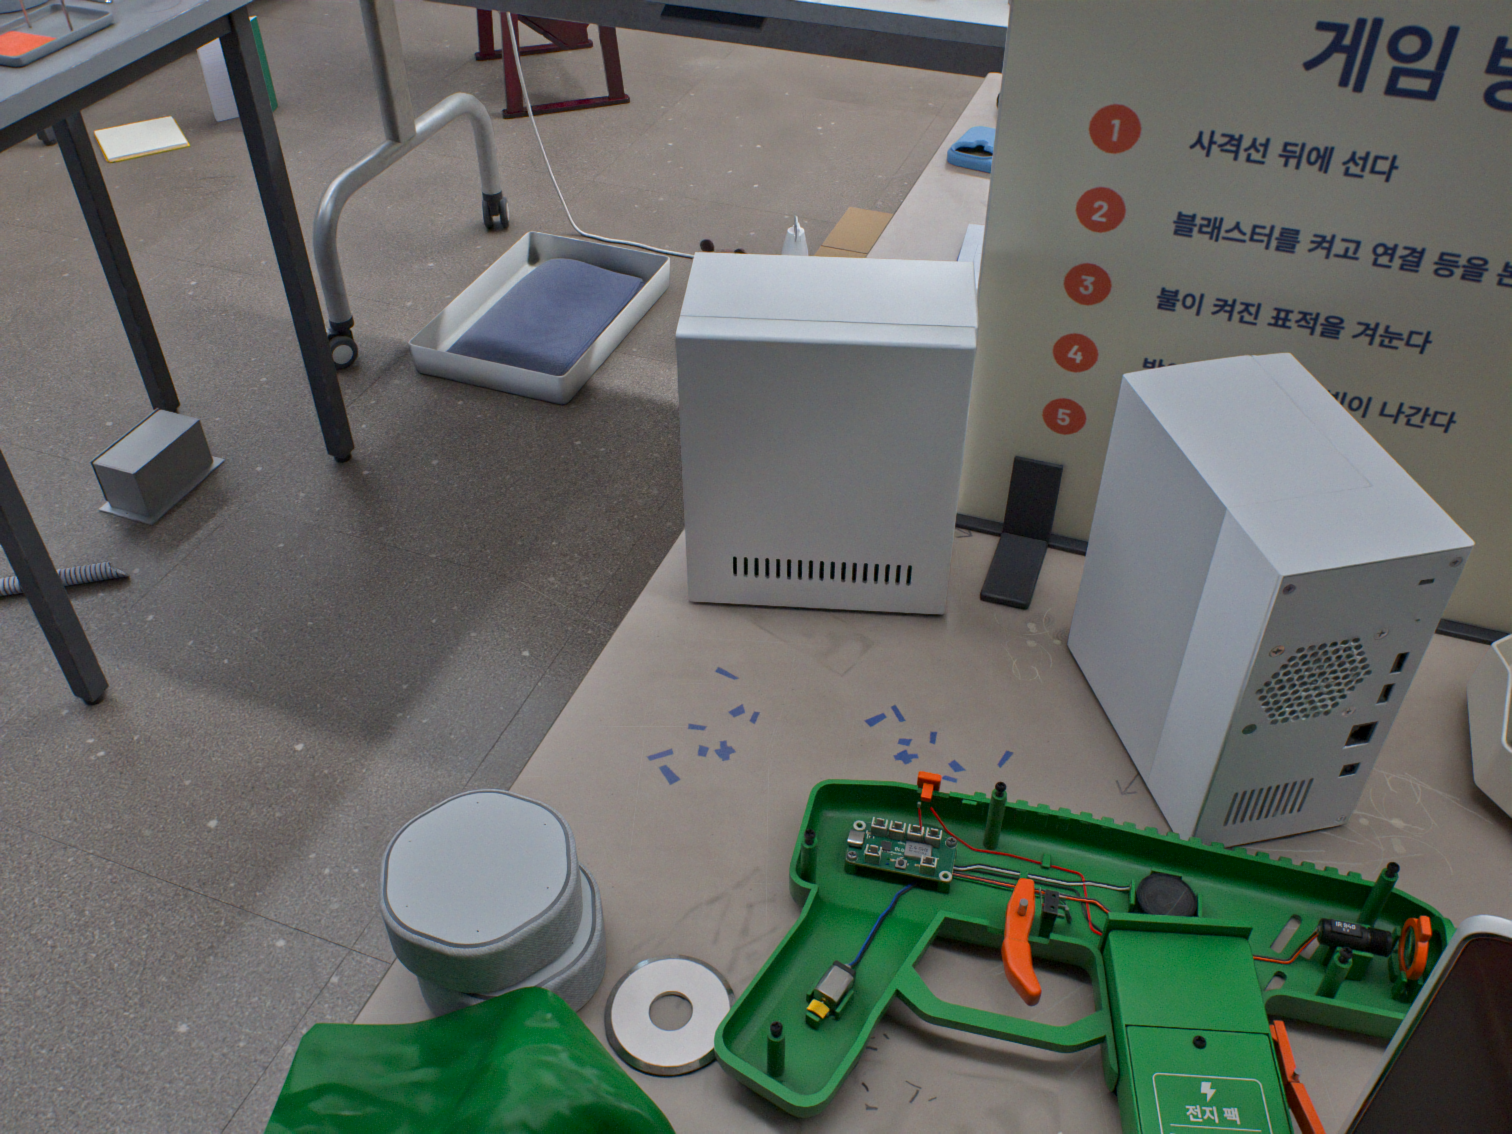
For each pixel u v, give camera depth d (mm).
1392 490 592
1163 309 734
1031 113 691
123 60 1487
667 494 2067
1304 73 633
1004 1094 581
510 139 3056
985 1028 579
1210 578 606
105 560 1955
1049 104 684
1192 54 645
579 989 599
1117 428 677
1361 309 696
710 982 619
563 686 1761
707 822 692
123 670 1786
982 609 813
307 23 3627
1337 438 621
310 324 1960
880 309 711
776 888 662
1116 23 648
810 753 727
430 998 596
